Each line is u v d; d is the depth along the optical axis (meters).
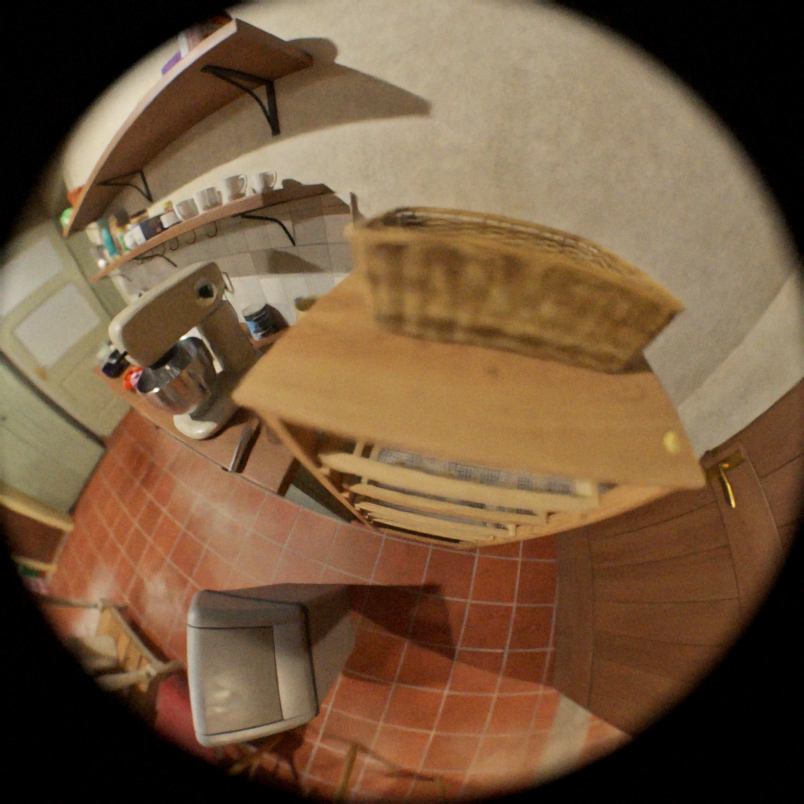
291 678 0.258
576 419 0.163
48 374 0.651
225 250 0.566
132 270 0.689
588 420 0.162
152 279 0.721
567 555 0.842
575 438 0.151
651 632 0.241
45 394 0.670
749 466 0.167
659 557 0.364
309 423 0.173
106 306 1.128
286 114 0.262
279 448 0.462
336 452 0.296
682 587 0.235
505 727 0.329
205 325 0.447
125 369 0.668
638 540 0.478
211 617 0.253
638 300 0.122
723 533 0.189
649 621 0.273
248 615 0.313
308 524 1.103
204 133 0.268
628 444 0.143
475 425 0.162
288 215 0.462
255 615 0.323
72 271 0.674
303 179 0.393
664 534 0.382
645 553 0.426
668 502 0.410
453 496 0.282
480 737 0.309
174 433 0.468
